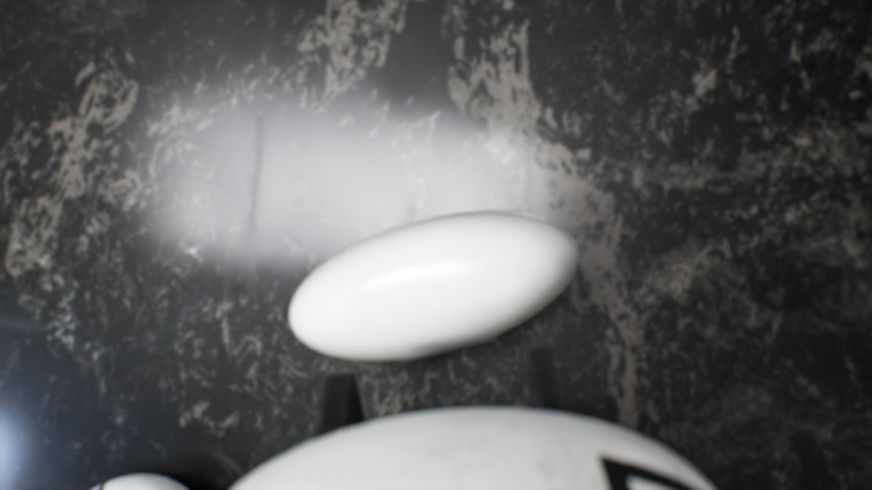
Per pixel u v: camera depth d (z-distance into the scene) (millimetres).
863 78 174
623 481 80
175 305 185
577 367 175
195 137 188
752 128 176
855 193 173
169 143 189
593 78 180
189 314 185
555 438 85
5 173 192
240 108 188
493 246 132
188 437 183
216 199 187
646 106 178
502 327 140
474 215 139
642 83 179
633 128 178
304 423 180
